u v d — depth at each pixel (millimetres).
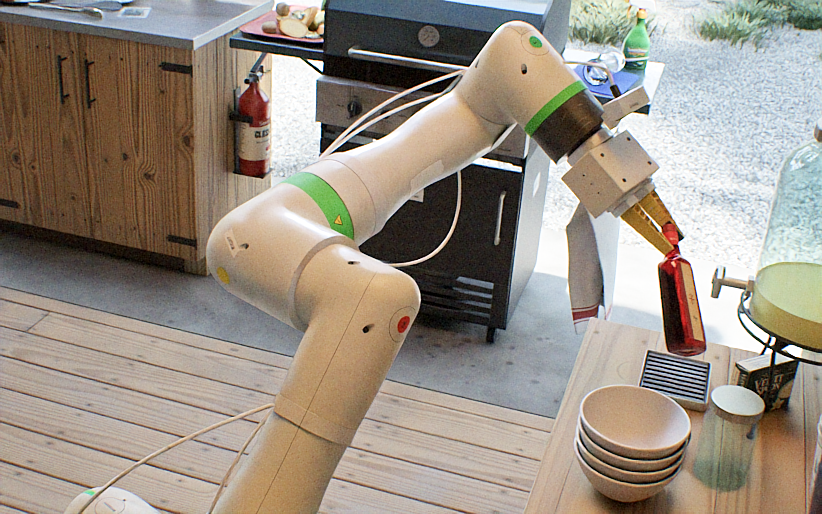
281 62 6111
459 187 1558
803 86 6394
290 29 3329
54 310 3518
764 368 1608
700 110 5823
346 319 1157
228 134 3698
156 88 3417
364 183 1348
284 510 1149
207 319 3530
